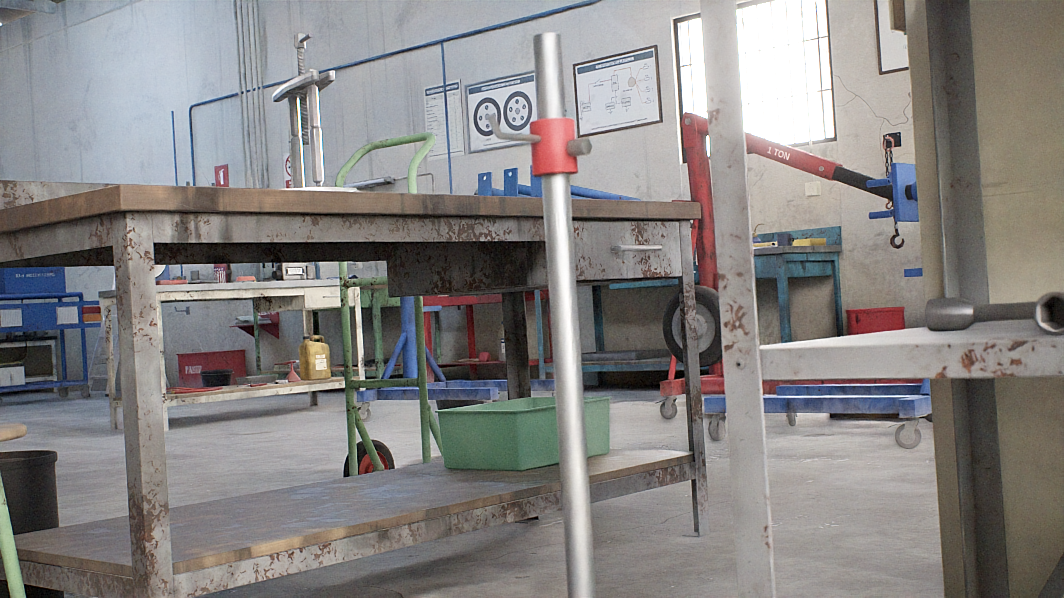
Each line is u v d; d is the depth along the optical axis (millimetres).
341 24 11423
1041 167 1459
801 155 6330
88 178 14273
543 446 3093
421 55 10774
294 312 11983
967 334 1148
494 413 3072
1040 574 1474
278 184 12078
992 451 1488
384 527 2451
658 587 2647
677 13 9080
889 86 8057
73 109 14434
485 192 3022
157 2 13286
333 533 2362
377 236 2473
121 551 2264
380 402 9183
